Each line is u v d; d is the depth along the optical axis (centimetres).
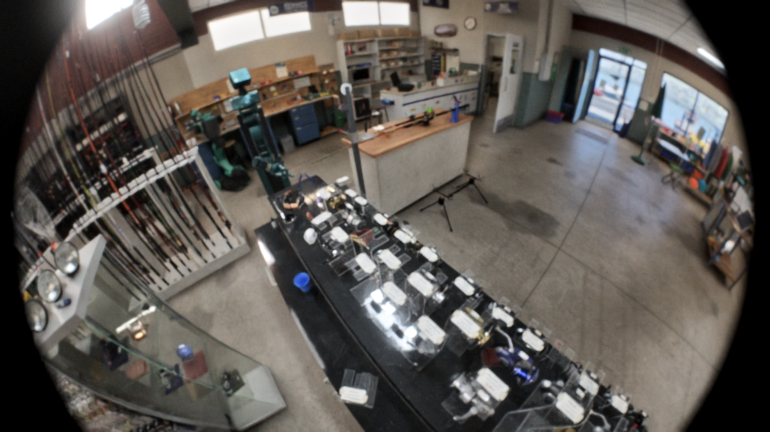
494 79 661.5
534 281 184.2
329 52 437.0
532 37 334.7
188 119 329.5
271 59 373.8
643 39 265.9
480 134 441.3
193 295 195.8
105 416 30.6
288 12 266.9
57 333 18.2
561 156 359.9
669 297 131.1
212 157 347.3
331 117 529.0
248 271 219.2
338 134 491.4
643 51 285.3
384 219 117.1
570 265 190.1
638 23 220.7
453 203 277.5
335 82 484.0
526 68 383.1
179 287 196.8
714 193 183.3
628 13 200.8
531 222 240.8
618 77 390.3
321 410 123.4
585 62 441.7
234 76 113.3
